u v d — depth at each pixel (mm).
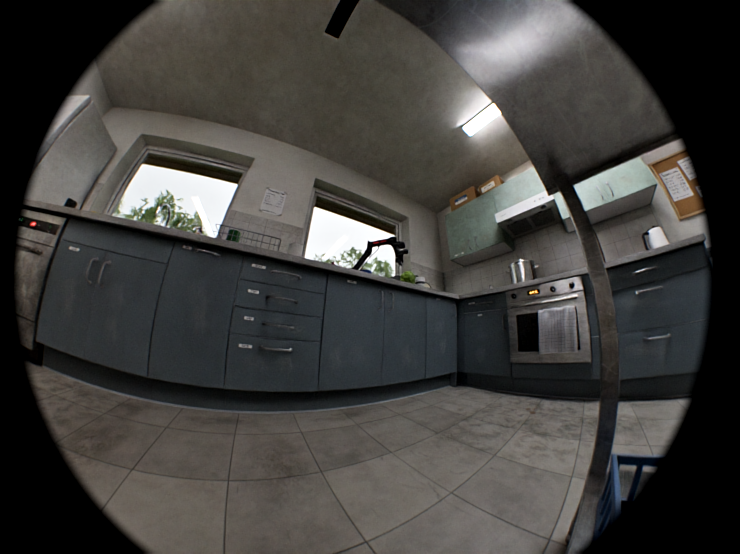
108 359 437
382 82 1193
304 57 964
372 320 1241
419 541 204
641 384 403
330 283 1147
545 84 145
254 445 538
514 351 1184
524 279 1287
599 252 227
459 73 1003
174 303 687
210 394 724
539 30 77
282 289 992
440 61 942
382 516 289
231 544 139
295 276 1045
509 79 163
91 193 683
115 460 169
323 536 219
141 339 562
